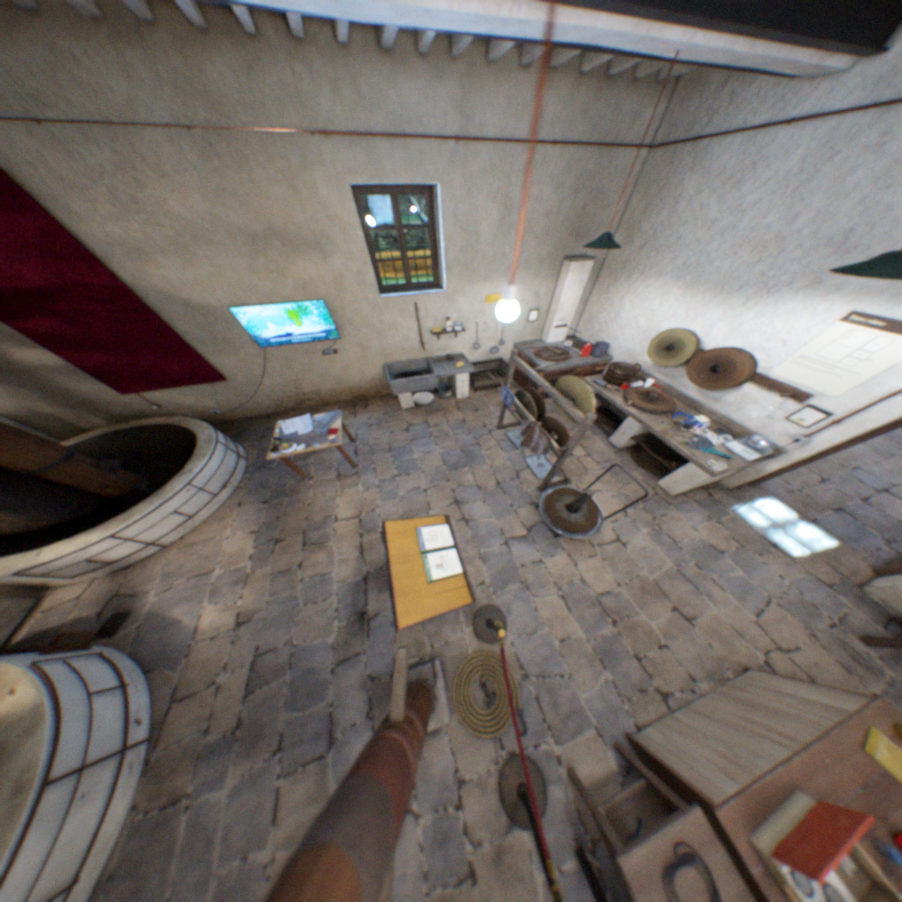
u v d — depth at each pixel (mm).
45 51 1569
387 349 3923
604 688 1842
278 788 1541
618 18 1248
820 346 2117
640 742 1558
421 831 1431
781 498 2993
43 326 2534
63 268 2264
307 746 1657
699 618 2145
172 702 1811
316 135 2116
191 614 2197
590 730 1698
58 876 1224
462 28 1253
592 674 1896
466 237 3021
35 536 2519
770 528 2721
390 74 1985
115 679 1782
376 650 2009
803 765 1140
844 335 1991
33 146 1802
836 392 2107
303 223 2520
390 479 3249
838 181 1833
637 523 2781
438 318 3753
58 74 1633
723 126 2278
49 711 1443
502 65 2102
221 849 1395
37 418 3264
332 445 2836
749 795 1084
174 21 1607
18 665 1585
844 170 1799
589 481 3200
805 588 2301
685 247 2796
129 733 1632
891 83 1573
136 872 1349
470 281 3452
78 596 2309
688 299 2911
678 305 3024
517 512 2889
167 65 1710
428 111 2184
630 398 3225
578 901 1283
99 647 2020
